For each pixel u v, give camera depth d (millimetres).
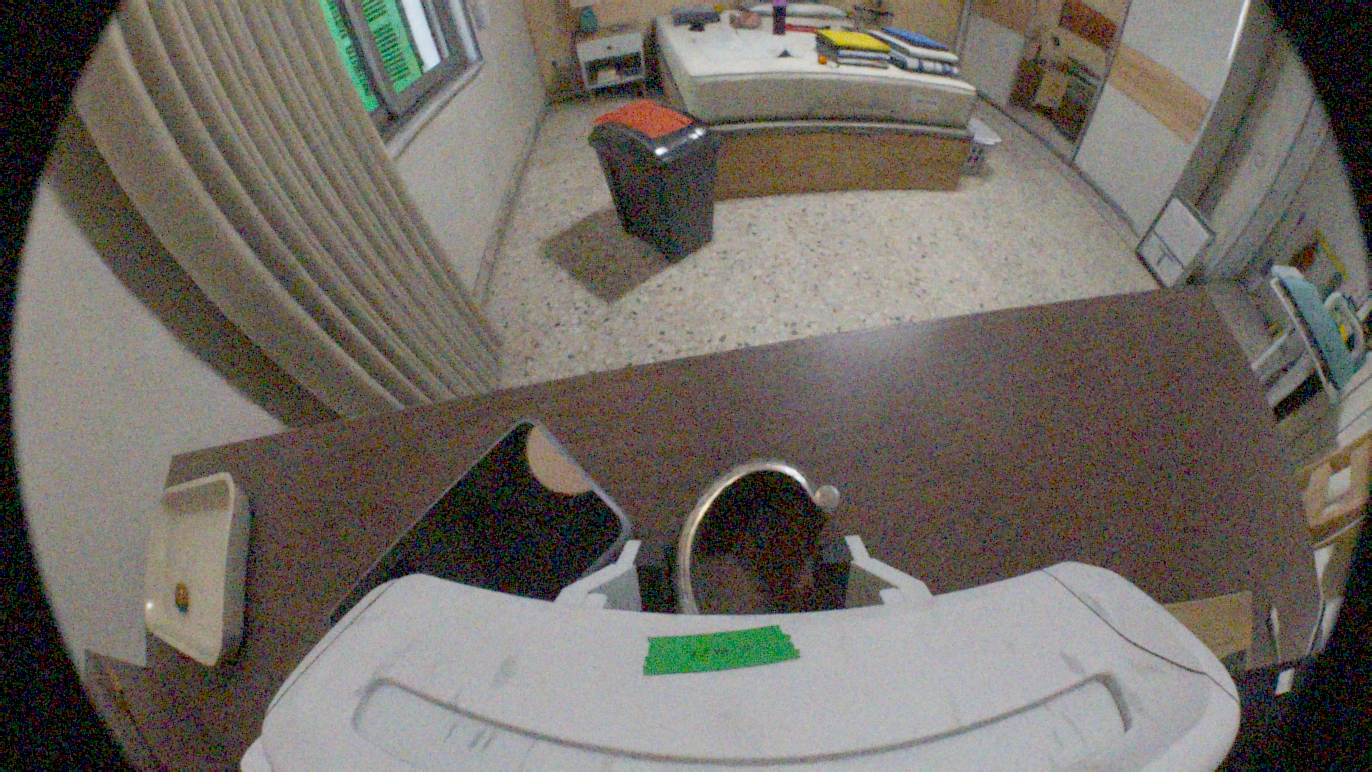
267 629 111
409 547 134
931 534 134
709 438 165
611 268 1480
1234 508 92
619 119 1145
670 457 161
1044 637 51
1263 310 1081
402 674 53
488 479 150
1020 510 133
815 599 128
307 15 317
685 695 58
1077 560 115
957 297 1305
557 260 1538
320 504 154
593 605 94
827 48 1292
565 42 2278
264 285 368
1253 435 108
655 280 1426
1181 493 113
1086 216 1632
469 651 64
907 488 146
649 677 62
